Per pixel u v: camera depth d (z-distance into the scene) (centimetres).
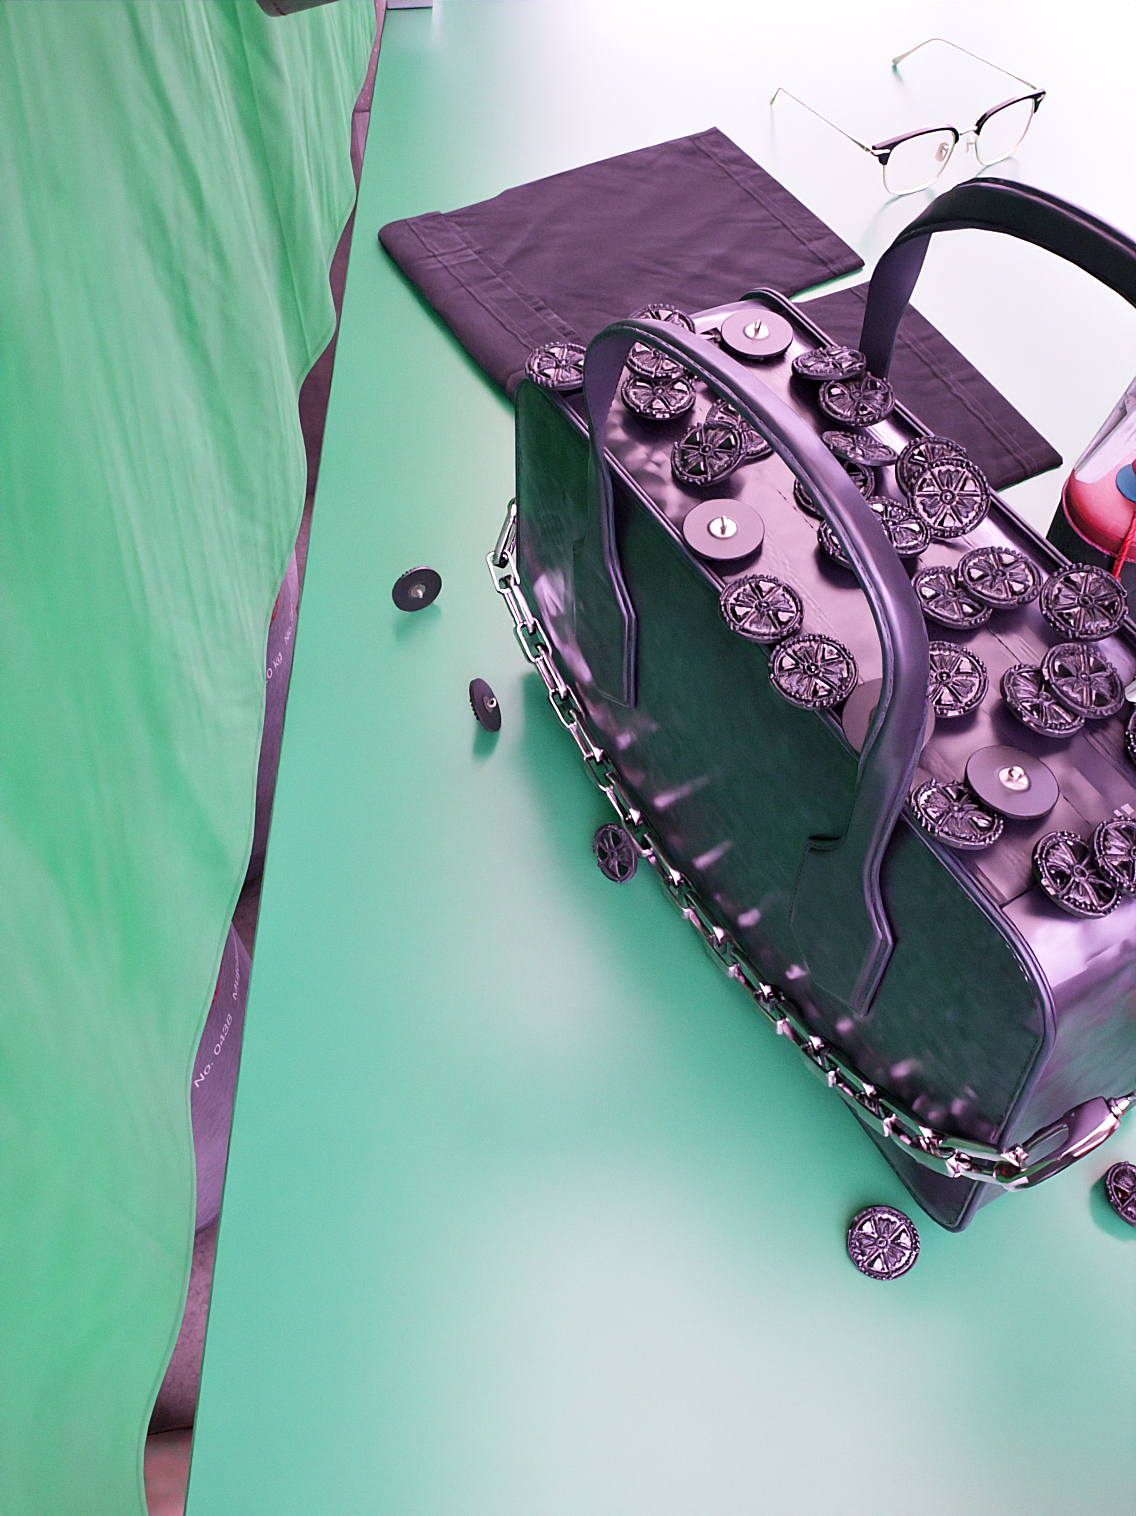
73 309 39.6
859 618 41.1
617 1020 54.4
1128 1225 49.2
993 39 97.7
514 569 58.0
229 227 57.1
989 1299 47.8
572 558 50.6
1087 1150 39.5
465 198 87.2
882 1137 48.8
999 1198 49.9
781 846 45.2
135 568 44.5
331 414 75.5
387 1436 45.8
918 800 36.4
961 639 40.5
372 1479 45.0
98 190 42.2
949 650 39.4
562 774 61.3
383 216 86.3
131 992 46.4
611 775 57.0
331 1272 49.0
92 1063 40.6
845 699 38.8
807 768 41.0
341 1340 47.6
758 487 44.4
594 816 59.9
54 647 38.8
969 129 84.4
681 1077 53.0
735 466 43.7
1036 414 74.2
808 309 79.2
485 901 57.6
